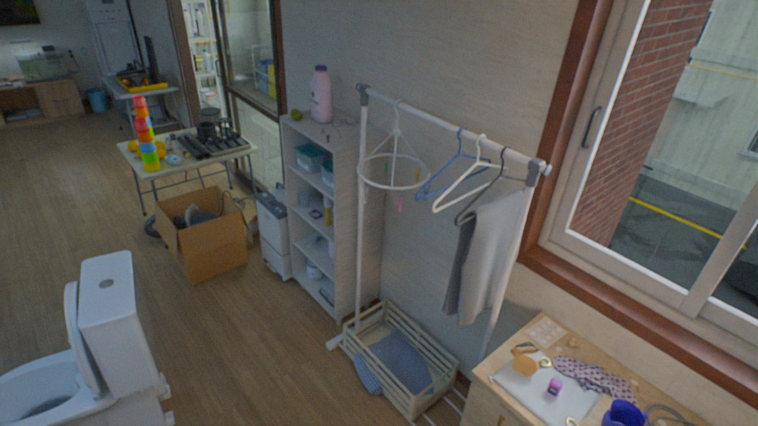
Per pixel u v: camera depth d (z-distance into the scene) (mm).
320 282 2768
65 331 2471
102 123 4878
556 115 1425
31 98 4879
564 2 1297
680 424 1355
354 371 2367
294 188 2492
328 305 2605
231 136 3162
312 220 2405
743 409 1286
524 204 1346
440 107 1812
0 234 3151
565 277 1607
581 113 1459
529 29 1408
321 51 2335
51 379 1860
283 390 2245
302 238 2702
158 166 2842
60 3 4702
